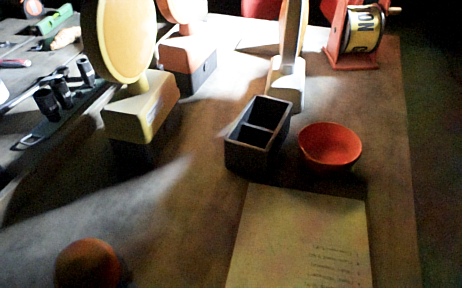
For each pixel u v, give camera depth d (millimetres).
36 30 1295
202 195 615
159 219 578
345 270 501
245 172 640
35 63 1105
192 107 814
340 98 832
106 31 482
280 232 550
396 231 553
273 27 1143
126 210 592
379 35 866
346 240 538
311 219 568
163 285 493
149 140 618
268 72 897
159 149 681
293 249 528
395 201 598
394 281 492
